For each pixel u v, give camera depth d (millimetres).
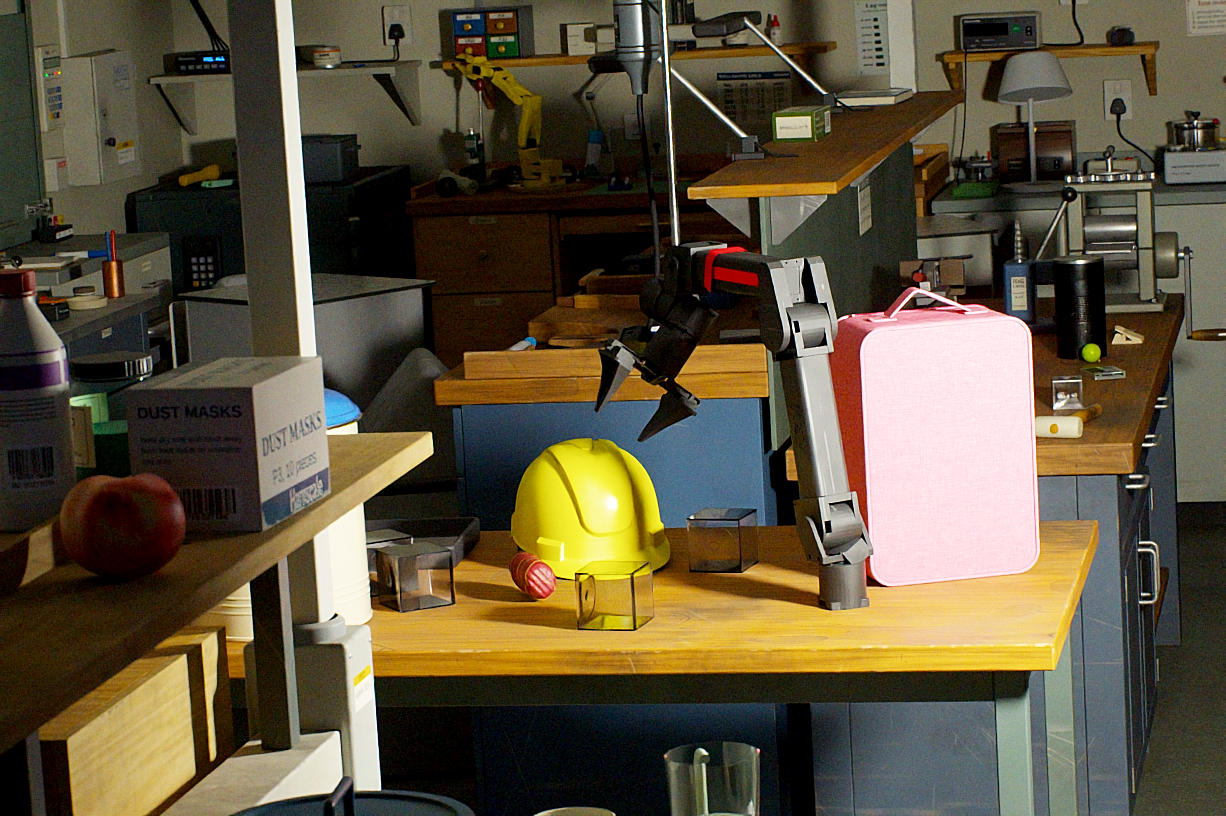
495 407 6363
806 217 6239
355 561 4707
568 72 10207
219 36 10391
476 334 9739
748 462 6289
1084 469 6163
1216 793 6865
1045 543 5008
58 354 2953
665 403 4927
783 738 6435
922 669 4425
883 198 7750
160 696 3251
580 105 10215
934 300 7136
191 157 10467
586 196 9606
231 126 10428
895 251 7928
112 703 3139
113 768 3125
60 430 2957
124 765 3152
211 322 8438
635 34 6326
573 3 10171
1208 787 6911
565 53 10178
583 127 10224
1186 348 9369
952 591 4724
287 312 3394
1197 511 9493
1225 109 9863
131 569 2711
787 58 7767
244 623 4654
